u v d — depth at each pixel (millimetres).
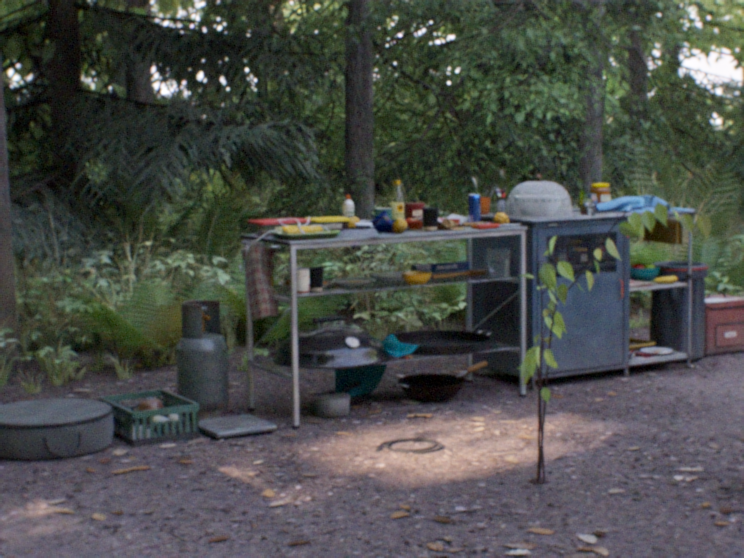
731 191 11525
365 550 4321
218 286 8008
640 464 5326
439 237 6318
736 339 7728
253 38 9999
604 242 6937
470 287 6961
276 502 4868
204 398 6173
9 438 5517
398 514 4706
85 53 11450
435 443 5691
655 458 5425
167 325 7510
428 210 6360
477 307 7163
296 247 5956
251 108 9246
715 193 11550
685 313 7443
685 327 7453
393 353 6423
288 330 7962
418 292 8784
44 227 8877
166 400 6179
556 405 6430
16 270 8199
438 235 6305
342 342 6166
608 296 6979
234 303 8299
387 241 6181
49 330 7912
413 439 5771
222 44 9975
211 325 6327
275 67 9568
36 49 10428
